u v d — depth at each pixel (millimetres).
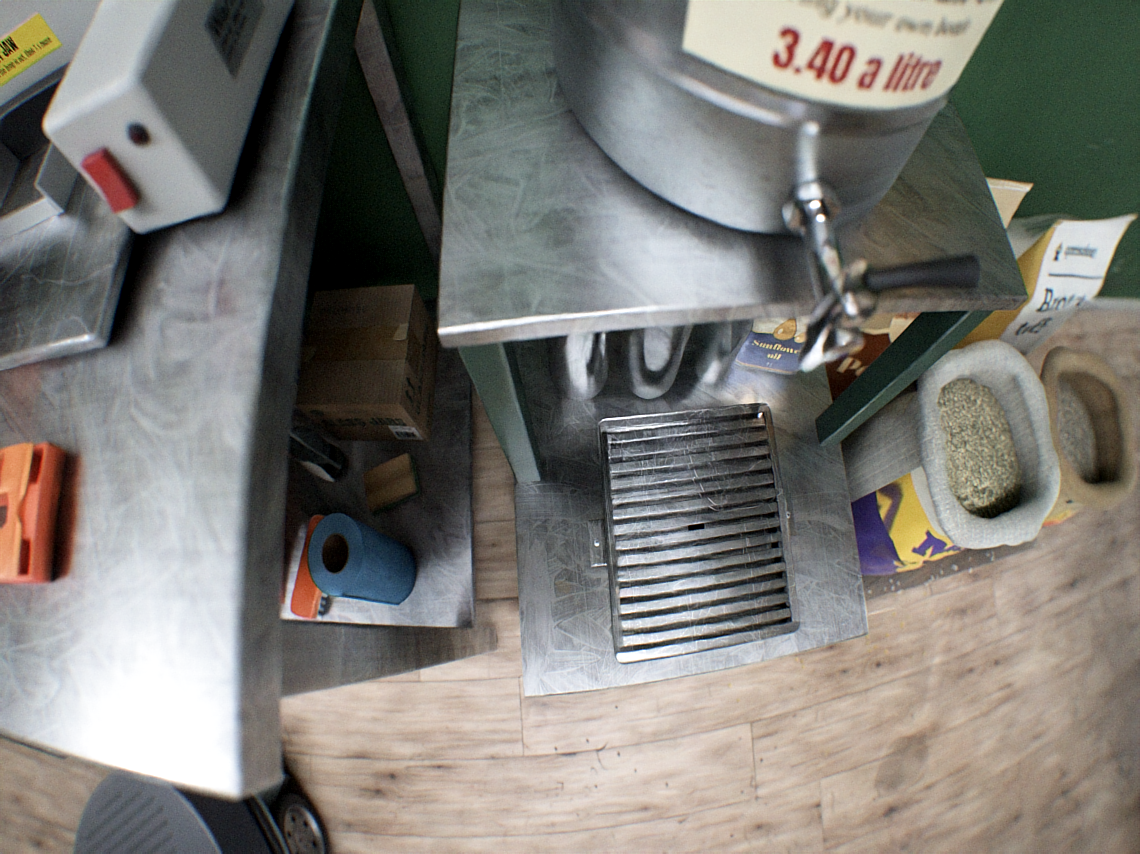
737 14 200
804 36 197
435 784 922
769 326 620
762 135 251
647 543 628
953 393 692
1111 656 972
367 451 863
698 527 655
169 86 173
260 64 247
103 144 167
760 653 614
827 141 246
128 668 172
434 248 778
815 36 195
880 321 757
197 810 623
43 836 772
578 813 916
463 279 318
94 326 198
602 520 656
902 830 891
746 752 951
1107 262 669
